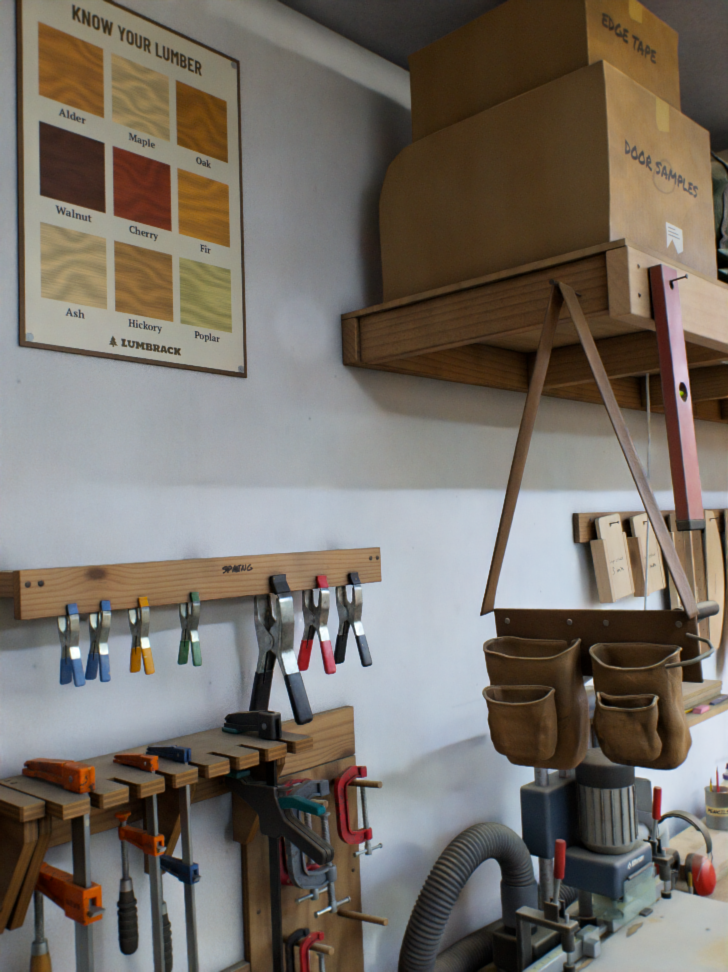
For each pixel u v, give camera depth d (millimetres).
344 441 1756
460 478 2027
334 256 1768
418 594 1893
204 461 1503
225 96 1580
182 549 1460
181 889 1418
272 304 1638
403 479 1880
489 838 1703
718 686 2547
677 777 2750
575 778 1862
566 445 2382
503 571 2130
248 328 1593
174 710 1429
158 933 1193
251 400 1587
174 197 1486
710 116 2264
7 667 1234
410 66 1752
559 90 1468
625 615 1331
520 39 1568
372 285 1846
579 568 2392
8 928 1166
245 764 1276
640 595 2520
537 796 1824
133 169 1430
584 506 2433
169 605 1435
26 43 1308
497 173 1552
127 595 1261
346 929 1652
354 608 1580
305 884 1468
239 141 1598
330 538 1711
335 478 1731
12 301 1273
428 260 1669
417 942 1608
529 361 2185
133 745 1371
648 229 1503
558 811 1836
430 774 1885
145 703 1391
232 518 1540
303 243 1707
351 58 1842
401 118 1951
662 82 1670
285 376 1651
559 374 2128
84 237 1358
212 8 1577
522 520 2204
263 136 1648
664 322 1380
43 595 1169
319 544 1688
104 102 1398
